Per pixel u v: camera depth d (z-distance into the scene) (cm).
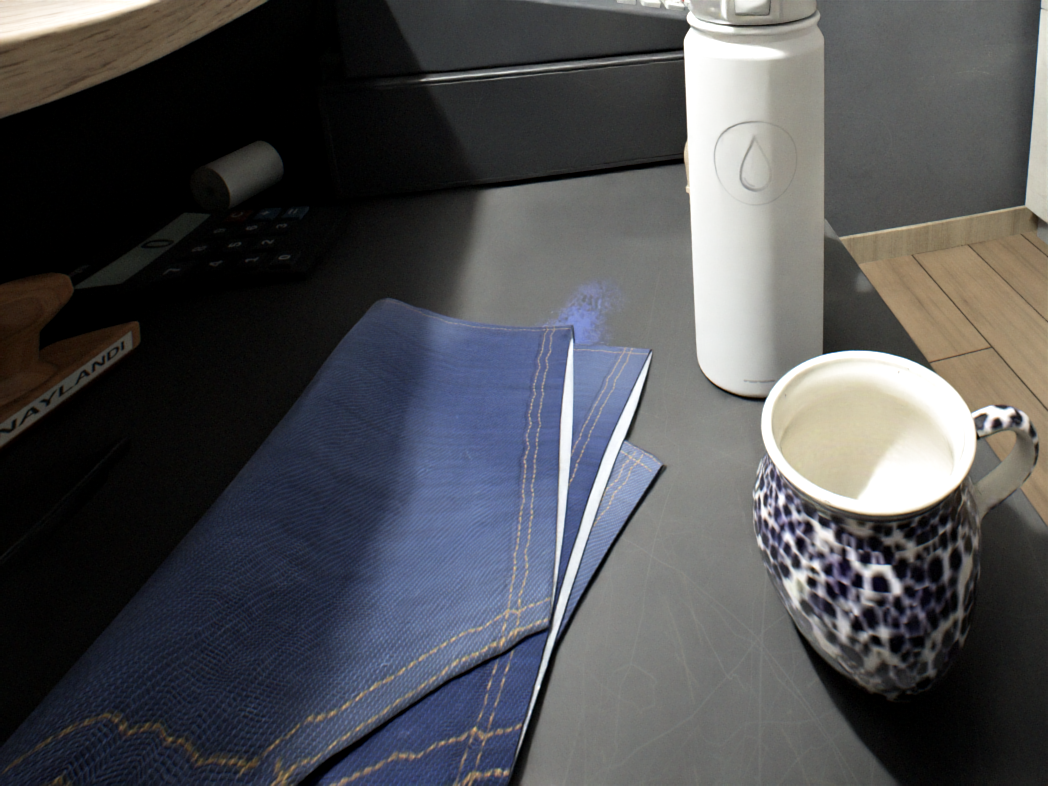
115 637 24.7
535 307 45.9
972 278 170.5
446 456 32.4
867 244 177.7
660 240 53.6
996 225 186.4
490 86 60.5
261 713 24.8
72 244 52.3
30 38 23.3
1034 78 180.6
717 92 34.1
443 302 46.4
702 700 24.8
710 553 28.7
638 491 31.5
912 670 22.9
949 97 175.6
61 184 51.4
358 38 58.2
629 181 63.2
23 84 23.0
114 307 46.5
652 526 30.0
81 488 34.2
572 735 24.6
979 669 25.6
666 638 26.1
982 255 180.0
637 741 24.3
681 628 26.3
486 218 57.4
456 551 28.4
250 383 39.1
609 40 63.3
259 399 38.0
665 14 64.3
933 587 22.9
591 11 62.4
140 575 31.7
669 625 26.4
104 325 45.8
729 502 31.1
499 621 26.3
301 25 95.2
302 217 55.2
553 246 53.1
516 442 33.6
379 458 31.2
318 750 24.7
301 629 26.0
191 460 35.4
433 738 24.7
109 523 34.0
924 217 181.4
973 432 25.1
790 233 35.6
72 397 40.7
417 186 60.8
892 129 173.6
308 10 98.4
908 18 168.3
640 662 25.6
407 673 25.6
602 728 24.6
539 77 61.3
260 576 26.2
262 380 39.2
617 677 25.4
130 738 23.7
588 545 28.9
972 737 24.5
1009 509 30.3
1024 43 177.6
